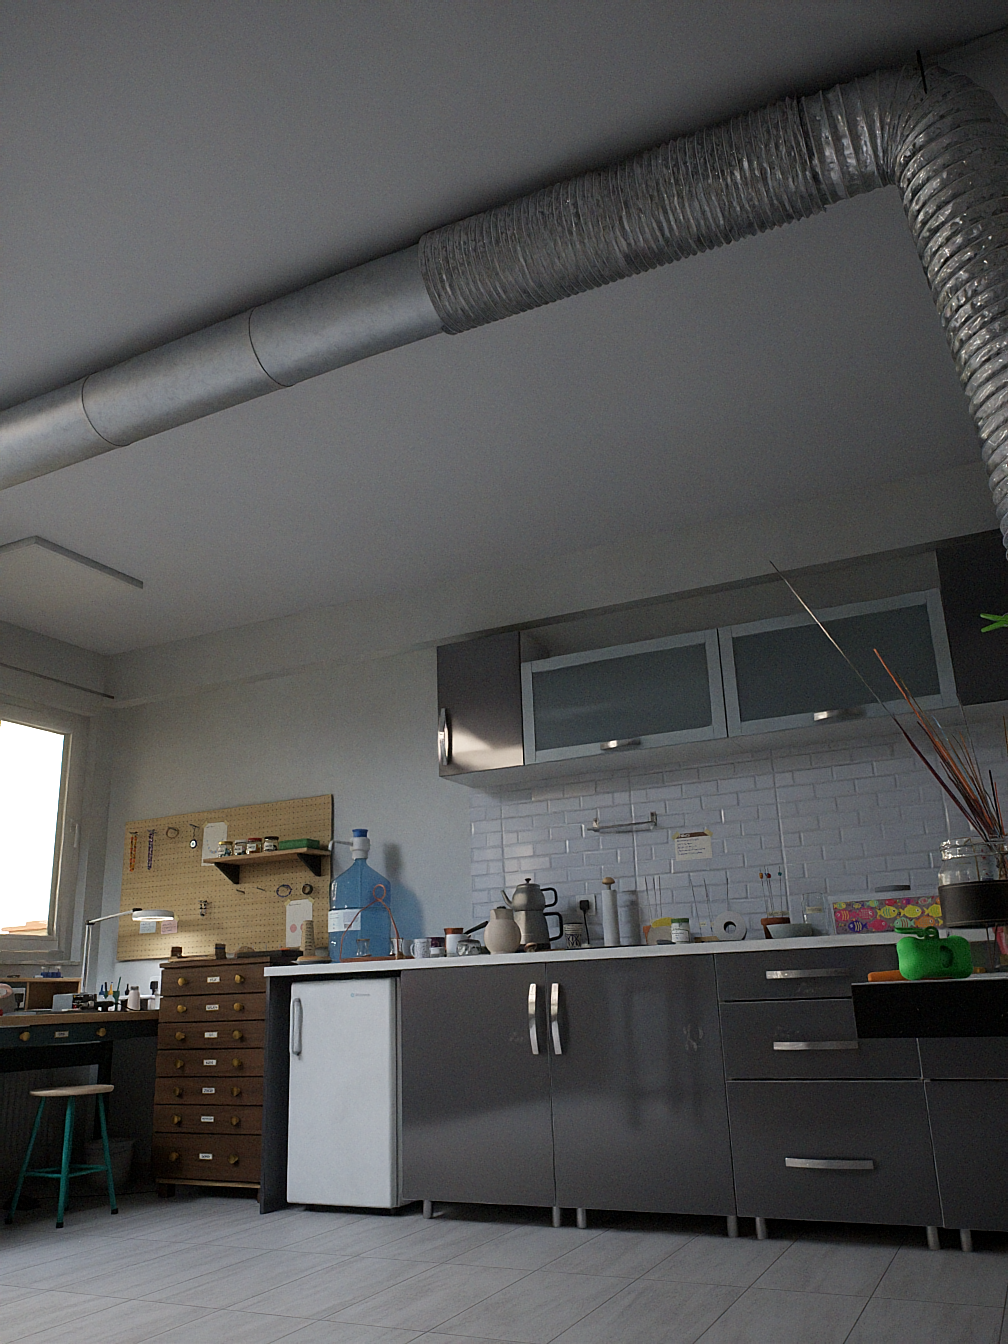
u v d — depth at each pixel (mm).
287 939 4994
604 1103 3582
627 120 2410
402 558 4745
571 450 3860
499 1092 3754
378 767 5038
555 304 3042
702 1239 3381
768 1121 3343
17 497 4057
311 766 5212
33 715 5452
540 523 4445
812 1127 3284
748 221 2374
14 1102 4834
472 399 3508
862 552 4168
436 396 3483
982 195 2038
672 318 3124
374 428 3663
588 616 4727
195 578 4881
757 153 2279
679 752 4215
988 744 3883
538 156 2504
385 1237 3578
